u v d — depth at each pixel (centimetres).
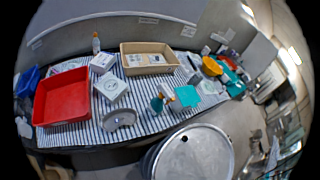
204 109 67.6
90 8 32.6
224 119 182.2
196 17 71.9
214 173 40.8
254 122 220.4
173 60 77.1
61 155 55.0
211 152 49.6
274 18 65.6
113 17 52.0
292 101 118.5
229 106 212.4
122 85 50.5
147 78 67.2
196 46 118.3
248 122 207.7
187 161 43.3
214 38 110.0
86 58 59.7
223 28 99.9
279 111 189.9
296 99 95.0
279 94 279.2
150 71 65.7
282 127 153.4
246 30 112.3
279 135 148.8
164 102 60.6
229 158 49.1
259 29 115.6
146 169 49.7
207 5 65.0
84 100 43.3
